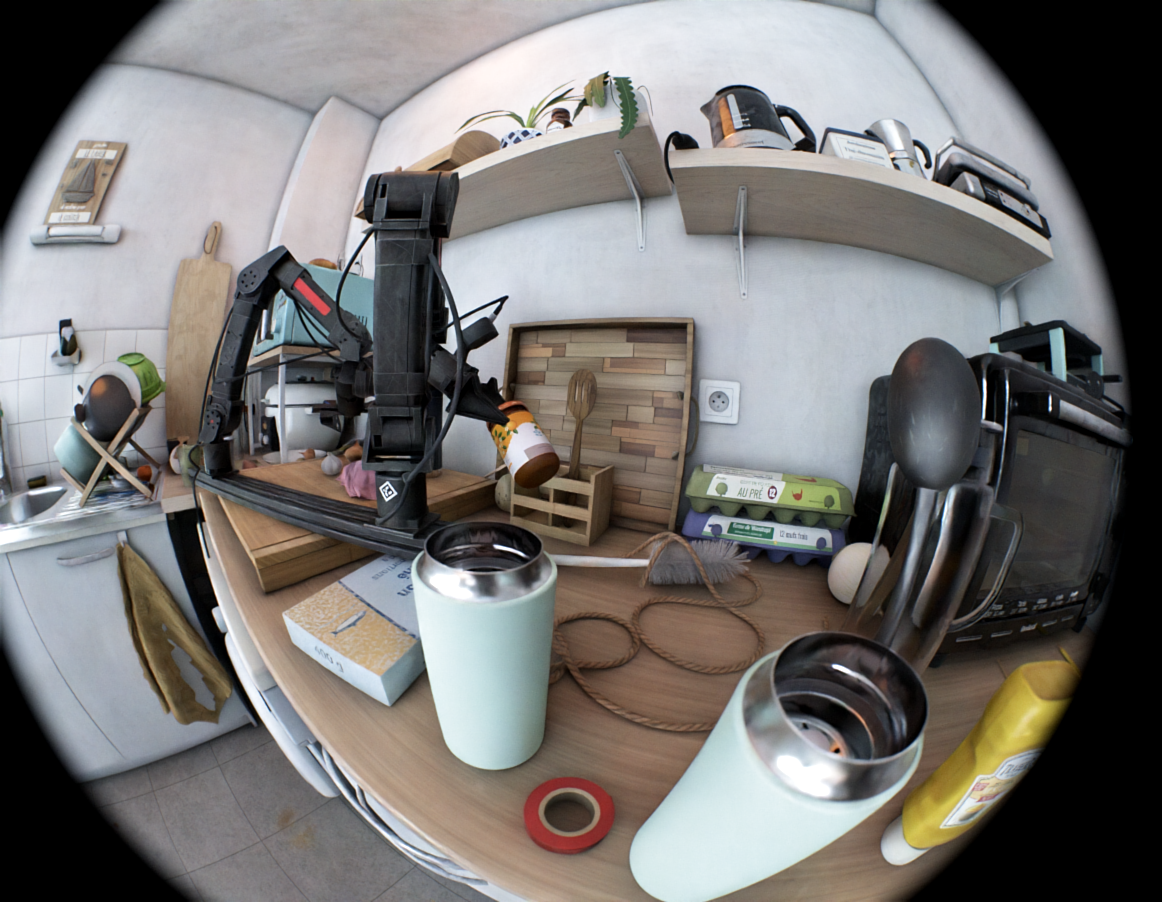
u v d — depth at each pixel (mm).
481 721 133
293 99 667
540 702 152
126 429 353
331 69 586
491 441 820
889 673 51
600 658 266
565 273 683
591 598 371
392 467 333
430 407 659
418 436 344
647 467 609
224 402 408
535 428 449
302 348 682
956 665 98
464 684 129
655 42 448
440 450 696
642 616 332
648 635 297
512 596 130
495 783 132
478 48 678
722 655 253
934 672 113
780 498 415
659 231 574
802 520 412
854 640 69
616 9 451
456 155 503
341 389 514
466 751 140
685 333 571
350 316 492
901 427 112
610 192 572
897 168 189
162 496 410
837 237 379
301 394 863
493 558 189
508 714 135
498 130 726
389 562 346
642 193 557
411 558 333
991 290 191
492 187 571
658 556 372
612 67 529
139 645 260
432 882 252
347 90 755
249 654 230
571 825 102
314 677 186
